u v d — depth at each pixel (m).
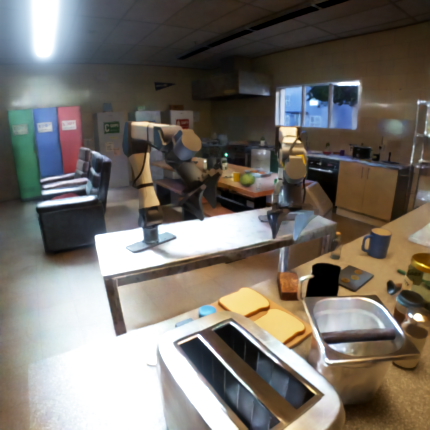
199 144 0.716
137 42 4.486
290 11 3.064
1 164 5.220
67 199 2.961
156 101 6.803
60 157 5.489
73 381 0.485
